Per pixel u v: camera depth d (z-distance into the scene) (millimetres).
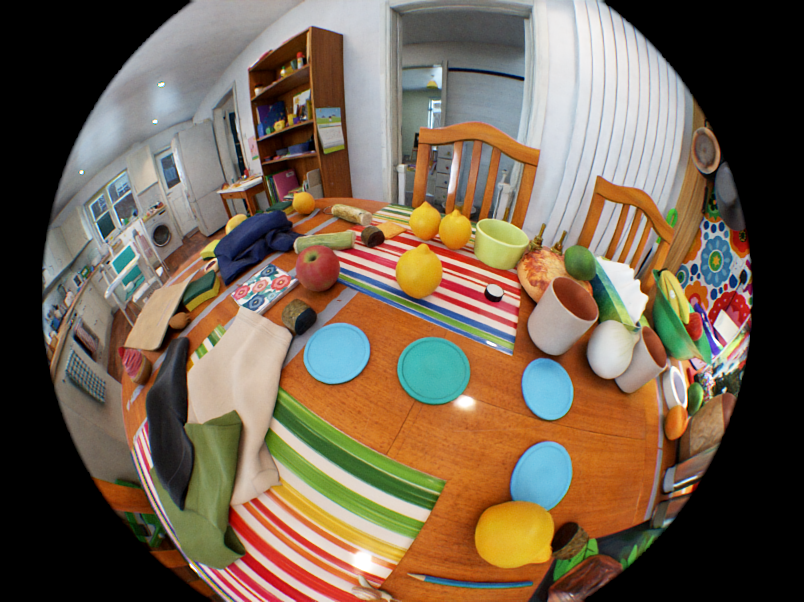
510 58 963
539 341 218
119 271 577
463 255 376
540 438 146
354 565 62
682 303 114
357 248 392
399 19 418
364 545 82
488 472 132
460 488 124
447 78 1505
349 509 110
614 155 405
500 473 129
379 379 210
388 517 106
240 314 260
